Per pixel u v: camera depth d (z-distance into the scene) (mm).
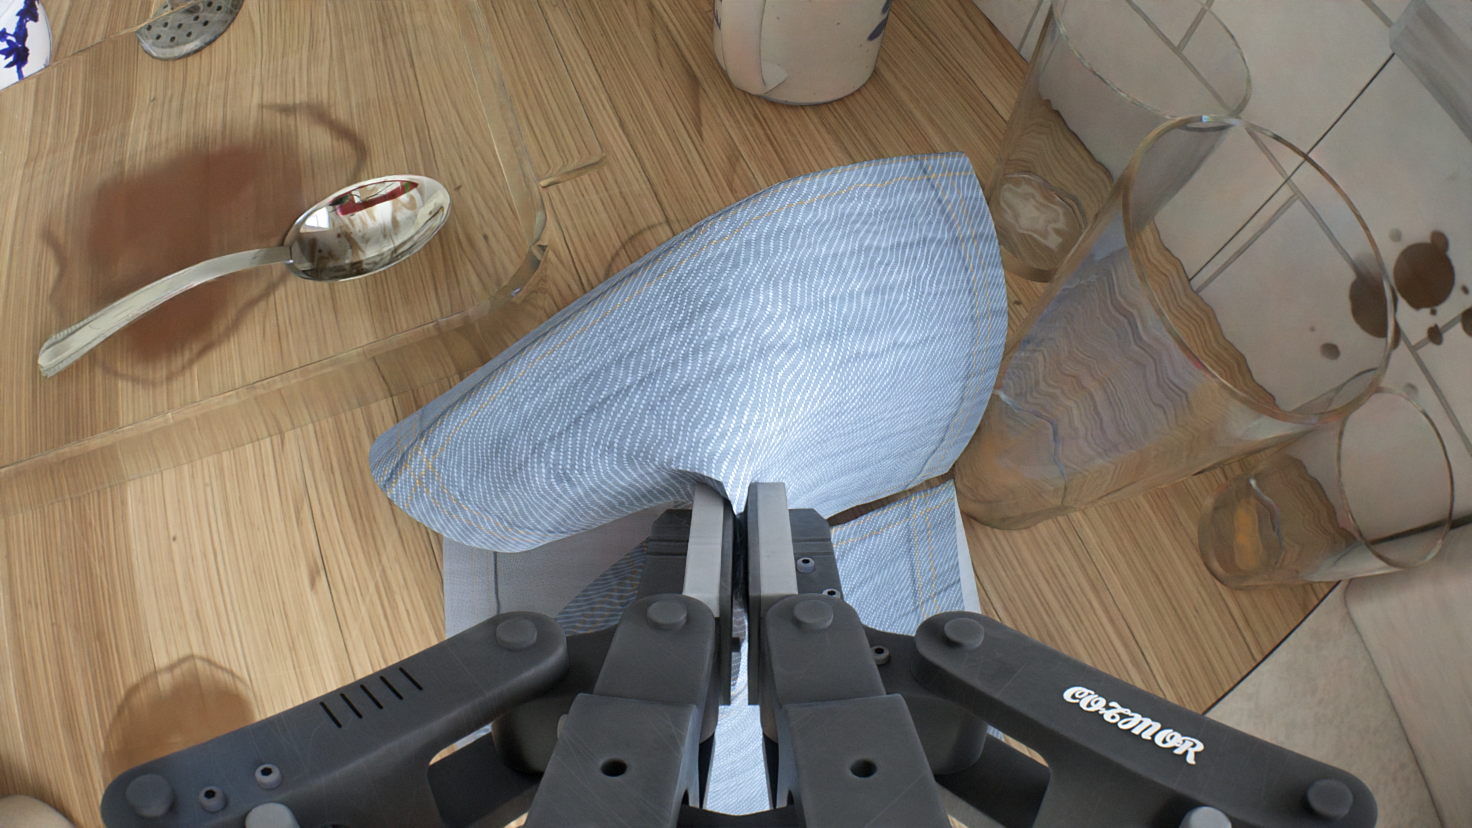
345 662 204
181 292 255
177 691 188
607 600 181
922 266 169
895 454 173
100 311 255
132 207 299
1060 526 233
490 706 69
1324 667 188
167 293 254
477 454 143
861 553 195
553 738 75
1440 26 119
